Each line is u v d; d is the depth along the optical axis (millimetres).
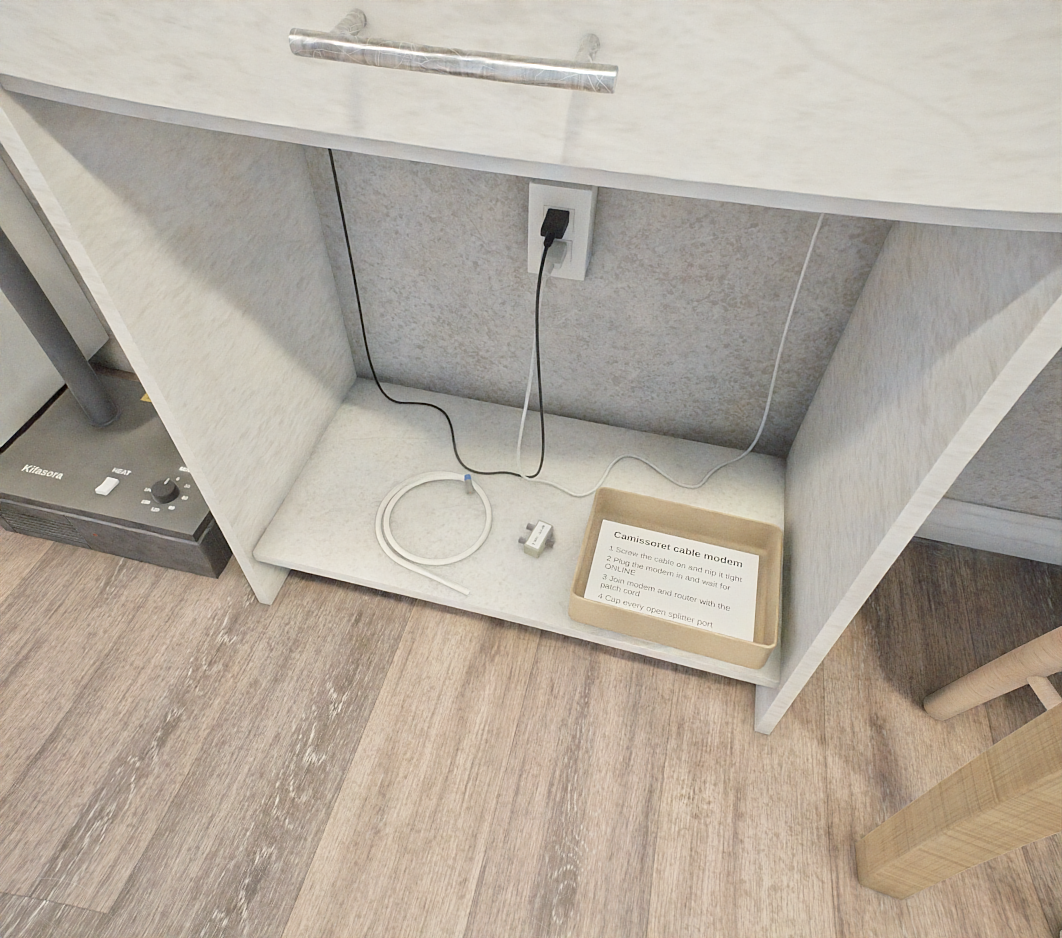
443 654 986
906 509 568
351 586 1055
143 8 438
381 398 1136
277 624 1018
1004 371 461
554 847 837
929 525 1082
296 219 900
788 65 368
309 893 812
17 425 1147
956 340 539
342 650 992
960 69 354
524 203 878
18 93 530
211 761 902
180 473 1050
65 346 1005
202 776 891
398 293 1036
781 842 841
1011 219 406
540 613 891
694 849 836
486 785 879
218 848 842
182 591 1054
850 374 801
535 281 956
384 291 1040
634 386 1046
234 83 455
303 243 927
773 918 797
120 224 630
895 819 750
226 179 755
